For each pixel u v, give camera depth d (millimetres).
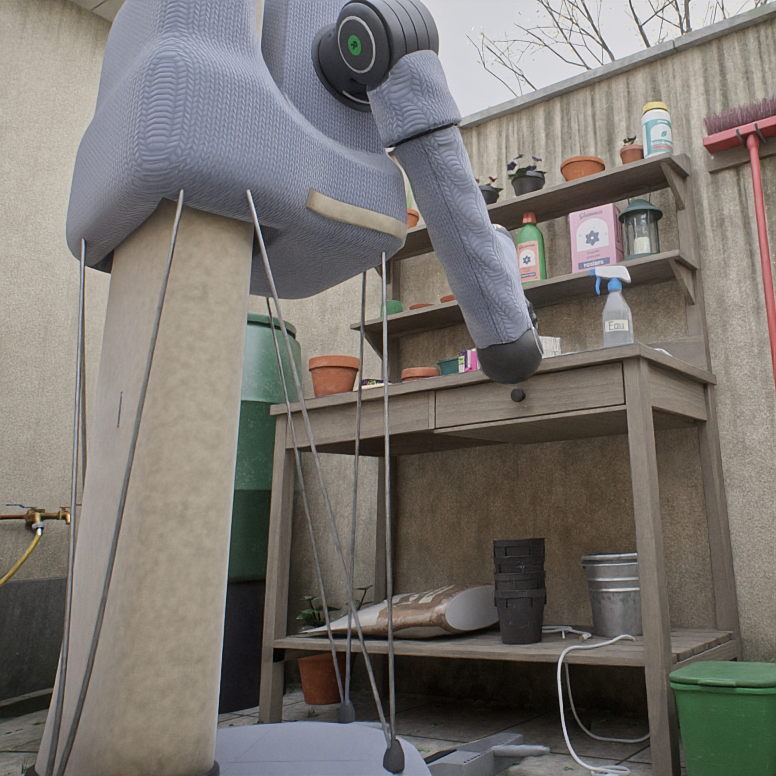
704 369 2082
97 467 1060
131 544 937
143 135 1003
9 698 2792
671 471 2150
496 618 2106
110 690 893
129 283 1102
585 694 2131
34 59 3264
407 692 2431
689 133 2369
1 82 3136
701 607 2024
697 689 1428
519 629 1841
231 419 1020
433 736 1909
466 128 2861
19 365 2994
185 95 1017
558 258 2515
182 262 1031
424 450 2540
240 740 1179
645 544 1627
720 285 2201
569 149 2595
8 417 2929
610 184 2295
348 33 1212
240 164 1039
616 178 2258
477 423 1935
